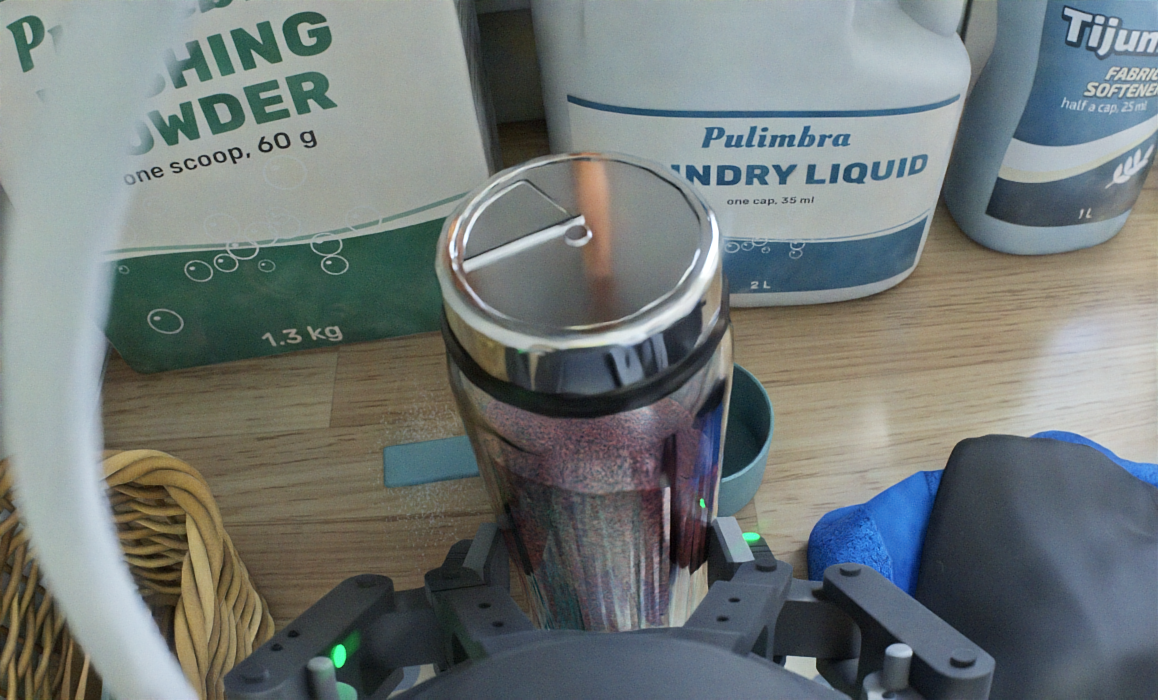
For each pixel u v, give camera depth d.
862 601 0.159
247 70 0.247
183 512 0.247
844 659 0.172
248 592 0.253
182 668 0.192
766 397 0.290
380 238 0.316
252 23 0.234
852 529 0.266
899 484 0.273
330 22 0.239
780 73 0.257
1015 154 0.316
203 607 0.206
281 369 0.361
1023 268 0.359
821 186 0.296
